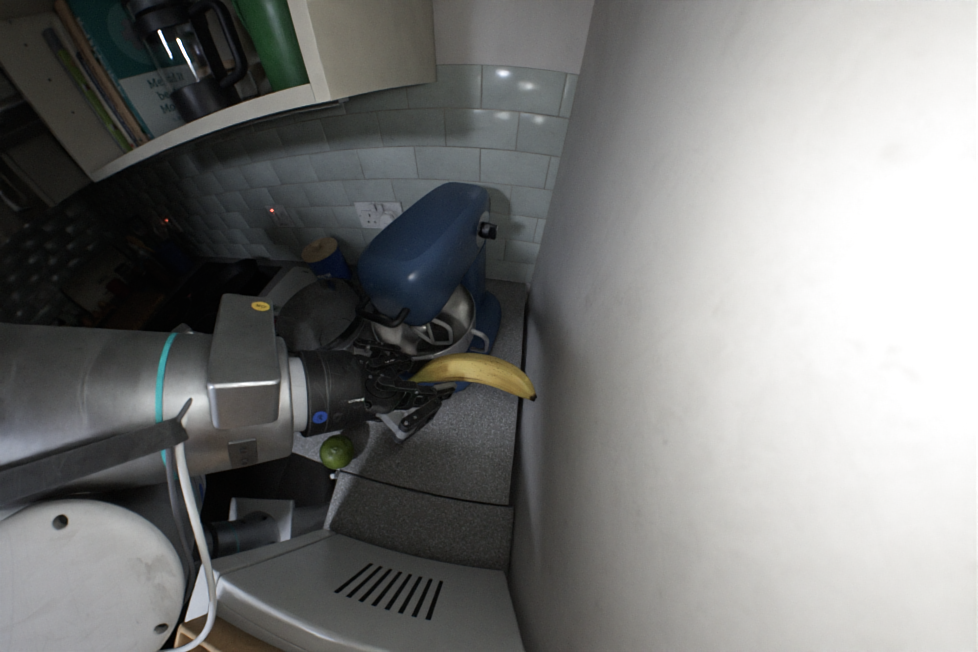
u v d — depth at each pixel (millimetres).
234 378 85
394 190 530
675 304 98
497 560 330
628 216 151
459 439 463
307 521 517
